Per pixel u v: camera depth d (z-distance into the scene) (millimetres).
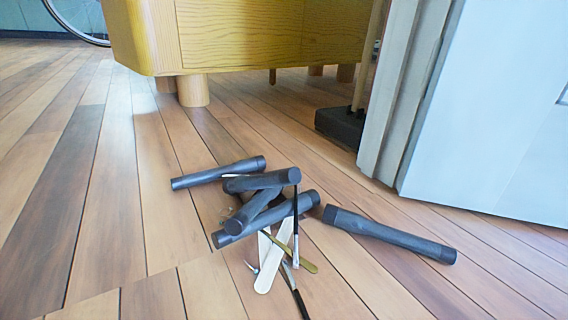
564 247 399
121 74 1385
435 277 334
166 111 871
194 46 830
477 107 376
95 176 494
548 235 422
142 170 524
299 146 680
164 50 774
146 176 505
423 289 317
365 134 559
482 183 424
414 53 427
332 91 1334
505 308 301
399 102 469
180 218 403
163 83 1073
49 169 505
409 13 409
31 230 362
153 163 552
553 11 308
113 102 925
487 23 330
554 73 334
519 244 399
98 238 357
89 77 1268
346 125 665
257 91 1225
